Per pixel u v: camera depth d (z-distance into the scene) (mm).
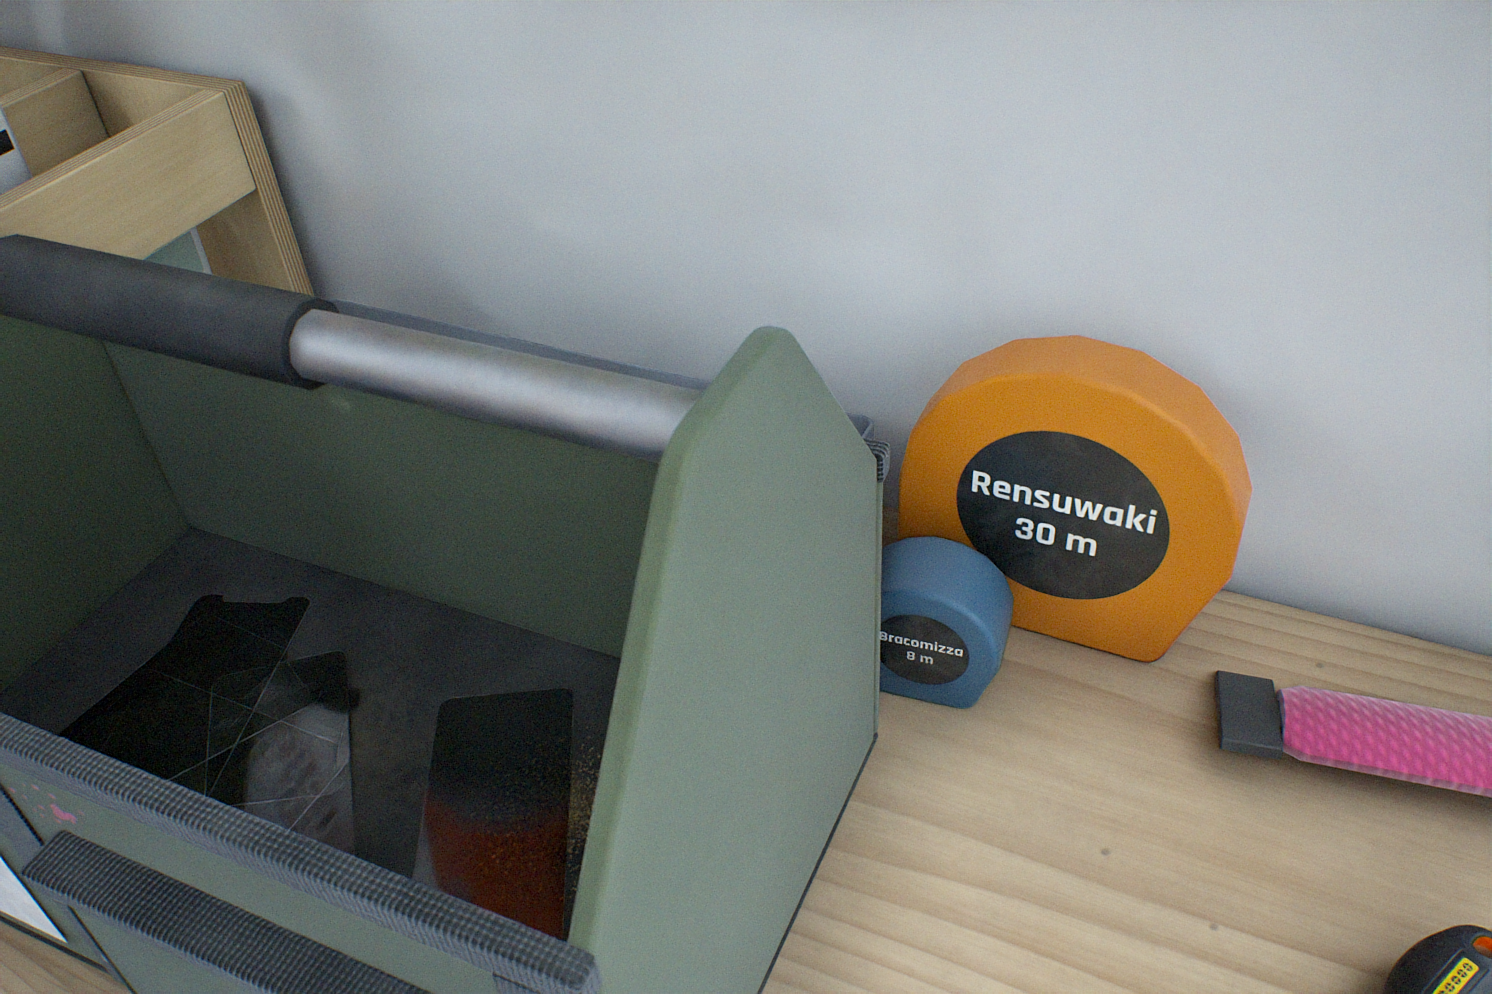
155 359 610
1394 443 554
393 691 596
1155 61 498
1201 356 569
